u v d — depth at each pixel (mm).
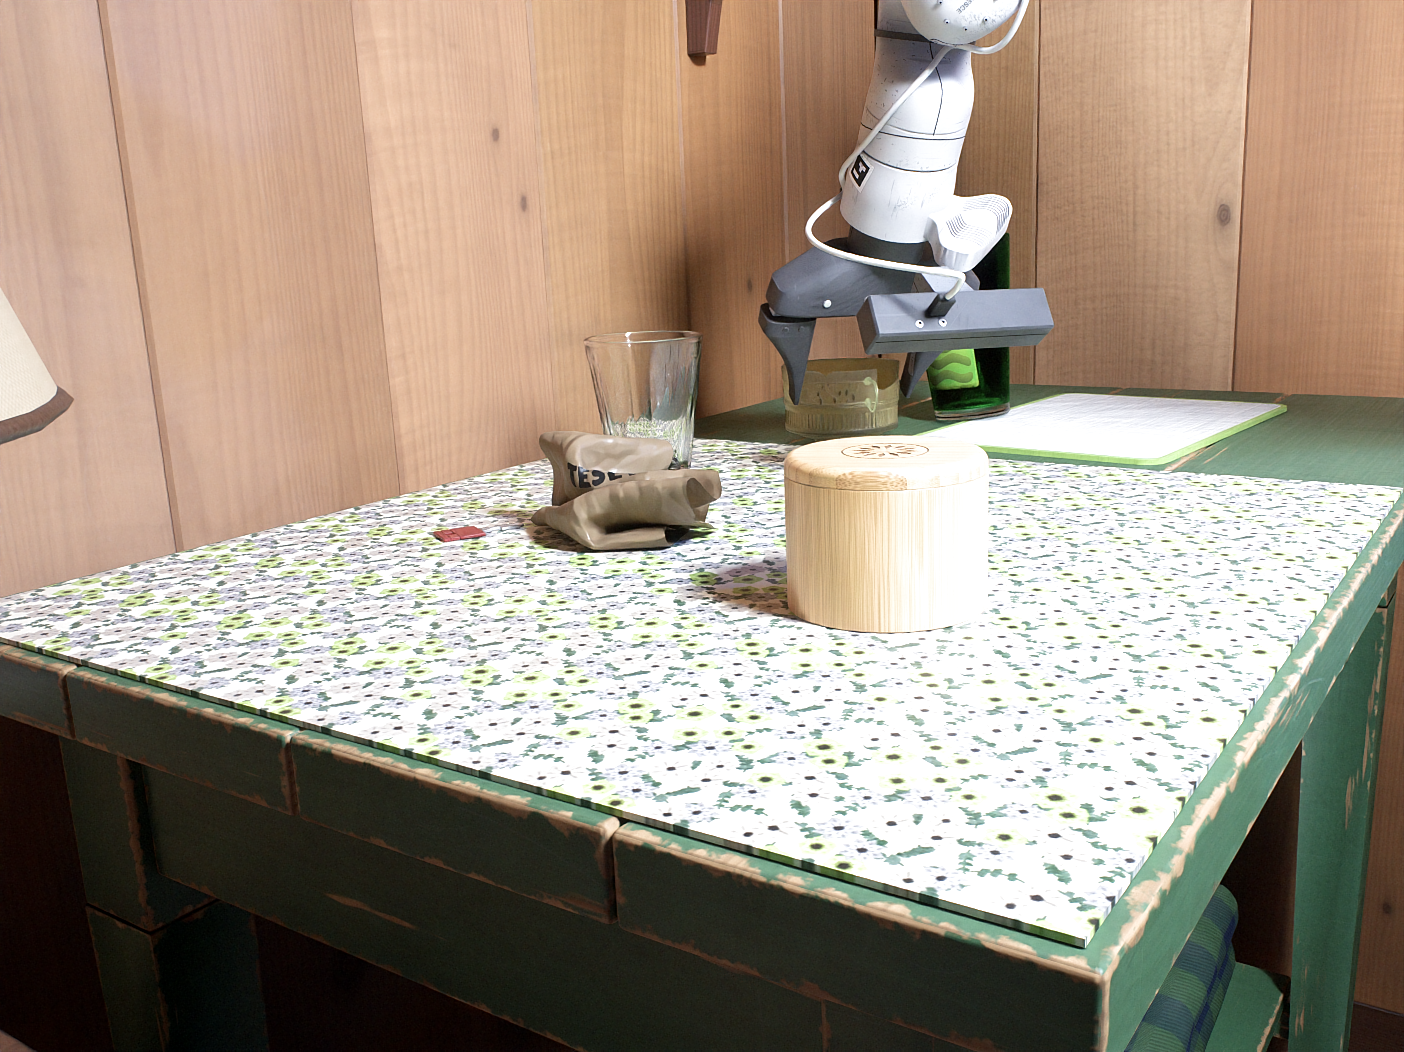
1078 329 1379
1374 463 856
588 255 1068
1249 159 1248
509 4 966
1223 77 1246
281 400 832
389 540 748
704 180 1194
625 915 386
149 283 749
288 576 677
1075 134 1336
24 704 577
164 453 770
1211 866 385
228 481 806
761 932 357
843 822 375
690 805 390
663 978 459
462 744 444
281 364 830
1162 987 1074
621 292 1109
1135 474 840
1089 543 673
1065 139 1343
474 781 420
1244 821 421
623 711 468
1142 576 609
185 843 626
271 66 802
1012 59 1357
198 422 784
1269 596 570
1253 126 1240
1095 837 359
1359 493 758
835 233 1405
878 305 804
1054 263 1378
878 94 831
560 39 1015
